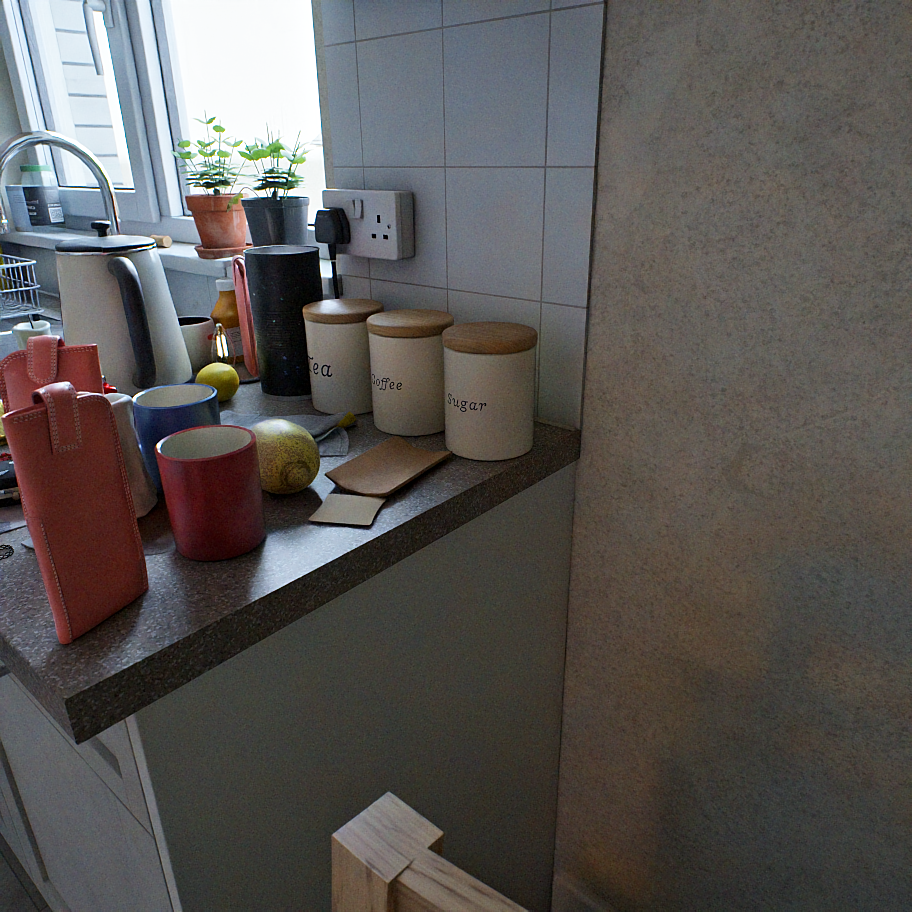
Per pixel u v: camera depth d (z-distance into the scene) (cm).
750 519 77.8
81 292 88.4
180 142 122.1
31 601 55.7
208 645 53.1
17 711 78.5
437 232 93.1
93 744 61.4
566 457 87.3
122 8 138.7
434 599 74.5
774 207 66.7
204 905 60.1
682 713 92.0
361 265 104.4
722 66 65.9
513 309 89.0
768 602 79.4
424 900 28.1
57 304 168.6
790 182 65.2
